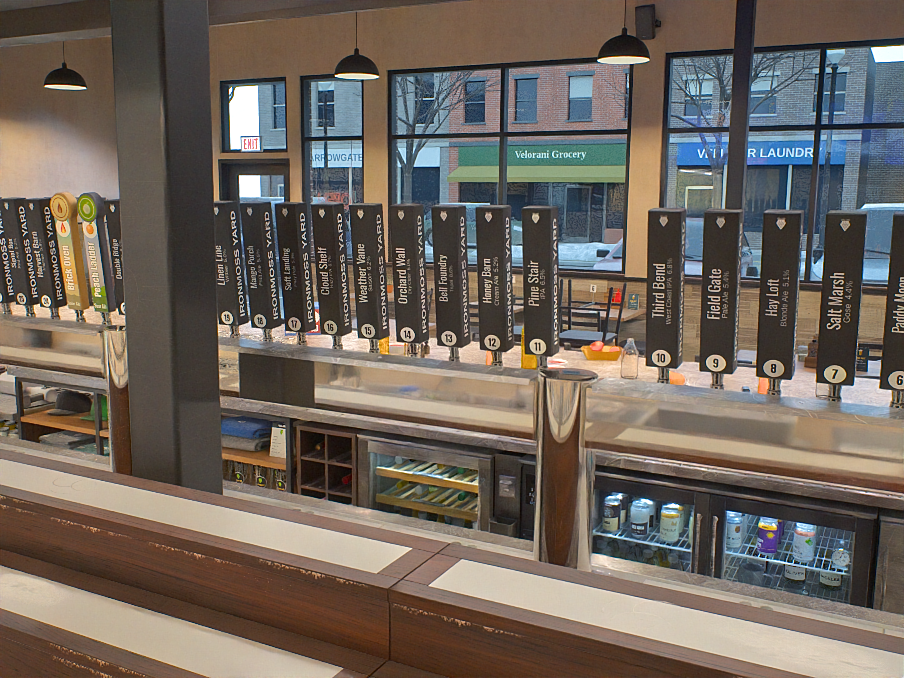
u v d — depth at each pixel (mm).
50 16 3096
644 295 8849
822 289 1429
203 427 1757
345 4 2543
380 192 10100
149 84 1608
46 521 1482
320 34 10186
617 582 1199
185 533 1355
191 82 1654
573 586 1187
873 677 969
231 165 11174
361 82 10057
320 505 2349
